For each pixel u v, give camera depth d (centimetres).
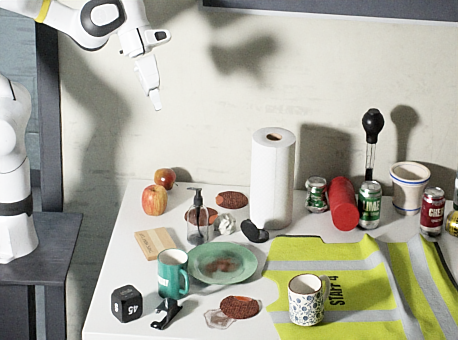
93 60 354.8
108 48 353.2
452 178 364.3
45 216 346.7
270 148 335.8
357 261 332.6
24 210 325.5
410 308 314.2
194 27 349.7
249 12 345.4
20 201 323.8
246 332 302.3
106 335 299.3
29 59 496.1
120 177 368.7
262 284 321.0
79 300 385.5
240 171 366.3
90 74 356.5
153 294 314.6
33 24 490.4
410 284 324.2
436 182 365.0
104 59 354.5
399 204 354.8
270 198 341.6
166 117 360.6
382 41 348.9
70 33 322.3
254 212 345.7
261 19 347.9
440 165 362.8
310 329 304.3
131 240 336.8
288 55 351.7
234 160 365.0
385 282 323.2
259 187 341.6
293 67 353.0
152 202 346.2
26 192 325.2
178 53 352.8
